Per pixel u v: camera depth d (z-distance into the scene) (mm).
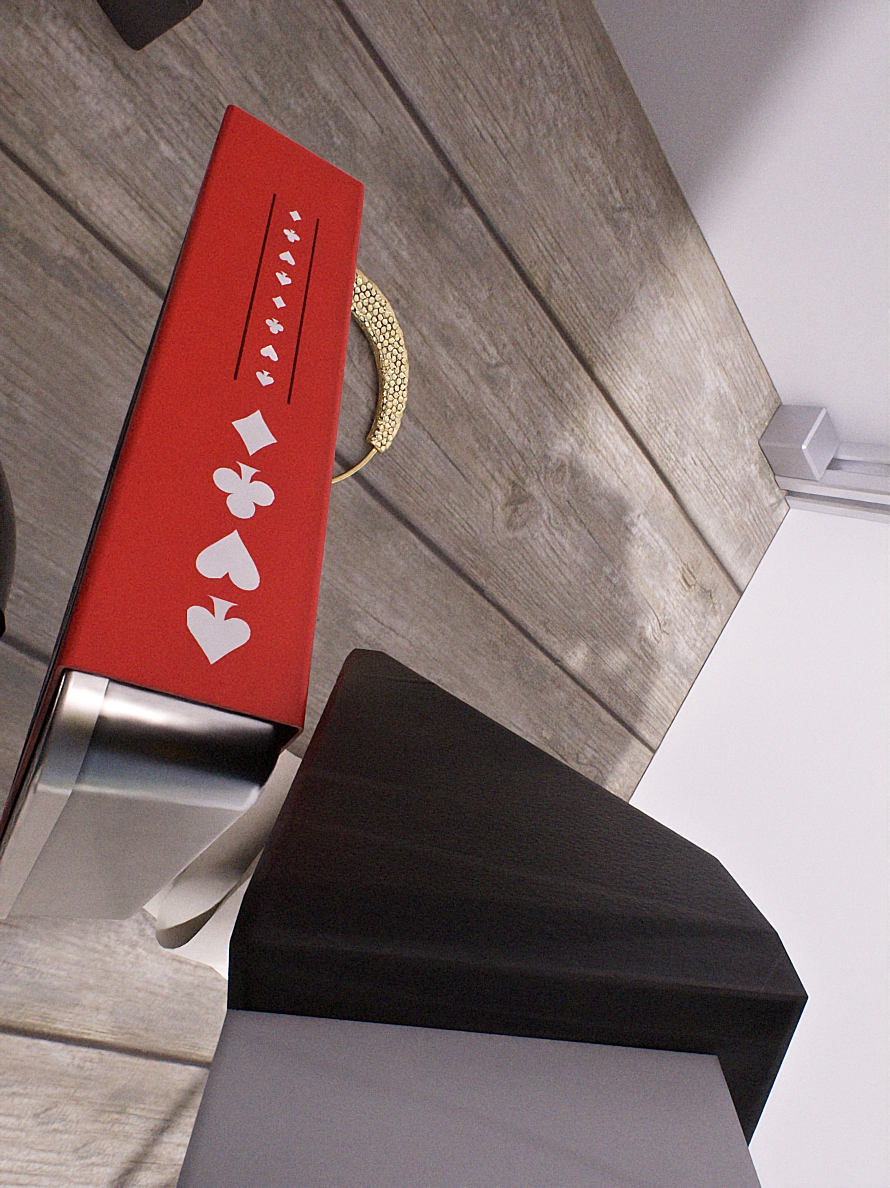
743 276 385
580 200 325
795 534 474
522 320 321
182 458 79
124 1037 285
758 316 403
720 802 421
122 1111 292
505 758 63
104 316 226
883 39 262
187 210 233
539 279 322
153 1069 296
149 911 279
